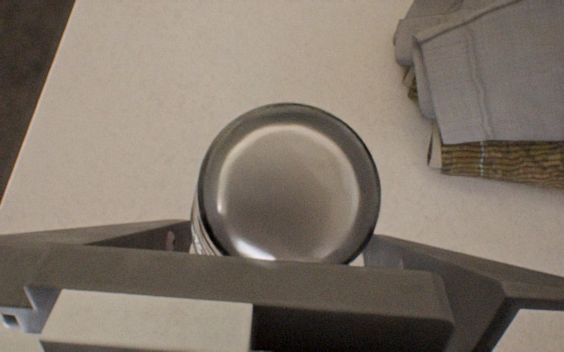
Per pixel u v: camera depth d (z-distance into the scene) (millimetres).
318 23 257
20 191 225
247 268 58
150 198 230
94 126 235
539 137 219
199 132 239
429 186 242
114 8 249
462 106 224
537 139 221
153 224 125
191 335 51
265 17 255
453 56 226
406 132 247
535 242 241
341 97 249
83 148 232
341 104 248
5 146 950
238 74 247
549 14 219
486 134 221
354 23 258
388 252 127
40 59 994
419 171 244
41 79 985
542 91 217
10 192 225
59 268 57
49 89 237
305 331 57
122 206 228
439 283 58
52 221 224
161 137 236
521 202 244
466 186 244
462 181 244
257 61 249
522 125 218
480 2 239
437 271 89
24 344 54
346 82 251
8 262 63
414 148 246
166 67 244
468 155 229
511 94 219
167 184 232
